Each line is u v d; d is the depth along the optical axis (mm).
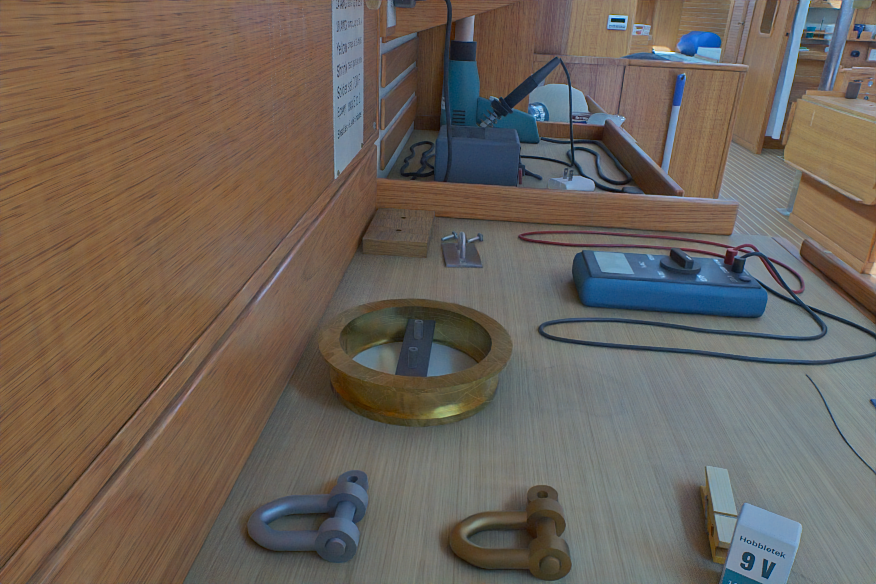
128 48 243
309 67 497
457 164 975
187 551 324
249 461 410
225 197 347
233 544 348
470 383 440
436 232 824
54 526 215
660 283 628
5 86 182
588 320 611
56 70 203
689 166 2388
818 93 4008
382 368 511
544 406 481
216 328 342
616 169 1190
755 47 6318
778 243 852
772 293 695
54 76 202
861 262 3387
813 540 372
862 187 3299
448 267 719
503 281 691
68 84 209
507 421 461
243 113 365
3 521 193
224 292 355
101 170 231
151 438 280
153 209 270
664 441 449
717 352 562
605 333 593
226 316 355
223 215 346
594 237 836
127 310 255
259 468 404
